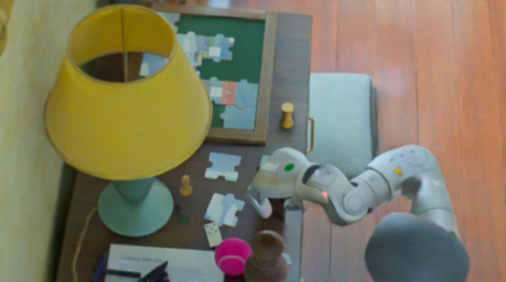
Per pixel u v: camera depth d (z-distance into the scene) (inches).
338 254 125.21
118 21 81.19
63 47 90.47
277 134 95.11
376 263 63.87
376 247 64.04
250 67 98.89
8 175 74.58
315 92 134.78
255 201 79.89
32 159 81.71
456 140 134.89
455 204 129.45
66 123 78.29
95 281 85.69
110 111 76.05
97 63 99.45
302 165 76.95
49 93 82.86
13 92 74.51
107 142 77.33
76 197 90.94
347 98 134.23
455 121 136.58
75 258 87.32
